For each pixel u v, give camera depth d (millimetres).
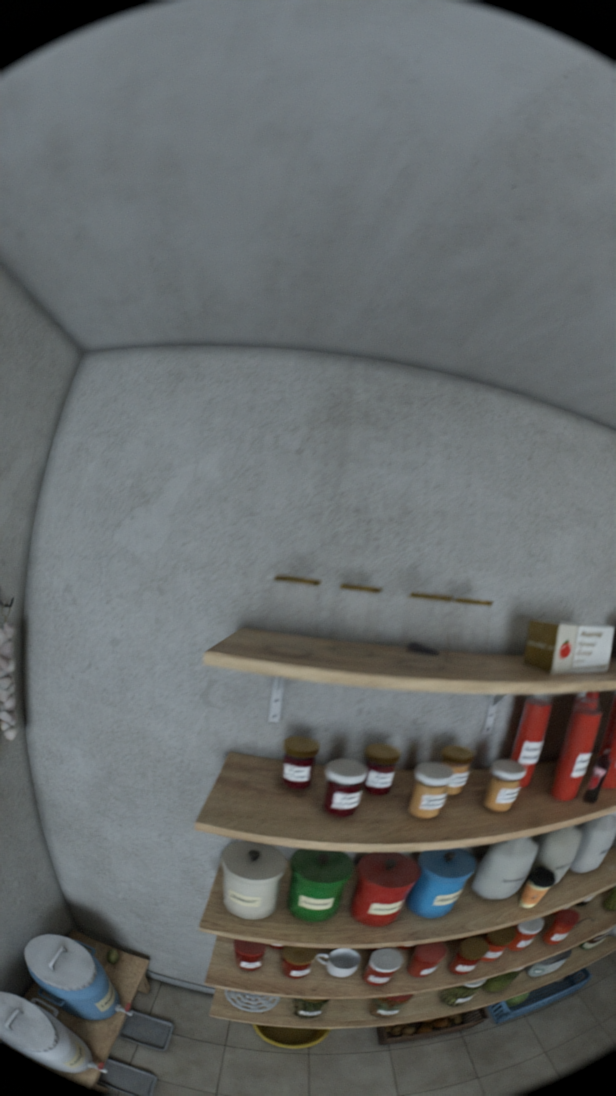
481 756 802
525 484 857
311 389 867
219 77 134
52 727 789
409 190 348
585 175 190
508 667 645
